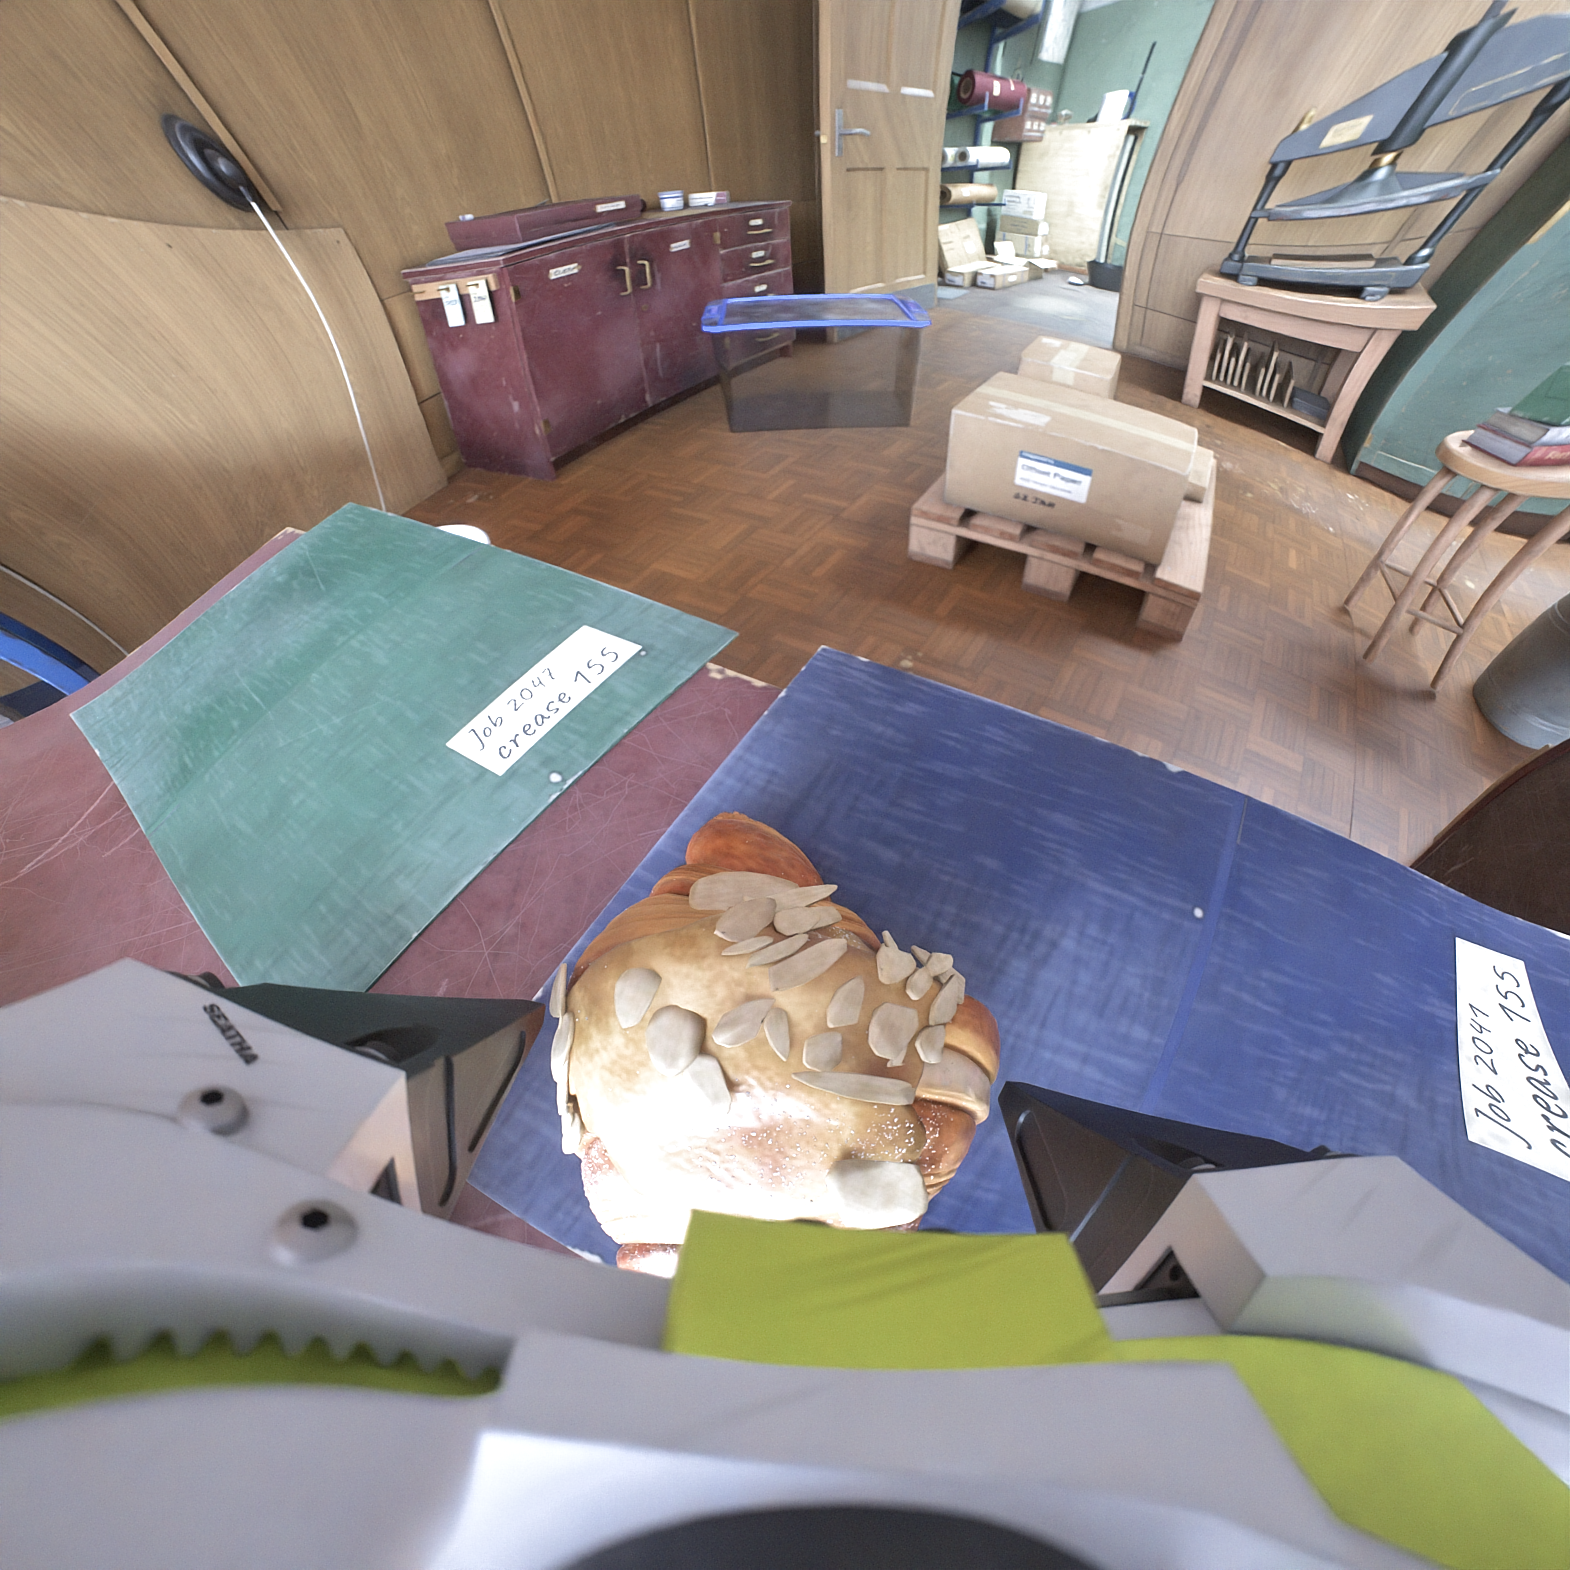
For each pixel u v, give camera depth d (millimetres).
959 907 200
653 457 1879
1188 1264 61
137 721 264
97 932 194
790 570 1509
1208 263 2091
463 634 279
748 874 140
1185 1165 78
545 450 1733
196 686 276
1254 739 1201
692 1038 105
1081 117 3918
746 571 1512
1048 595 1436
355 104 1149
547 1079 171
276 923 198
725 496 1716
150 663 294
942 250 3464
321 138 1126
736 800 224
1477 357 1574
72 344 984
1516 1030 158
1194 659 1330
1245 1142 89
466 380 1610
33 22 937
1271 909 194
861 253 2281
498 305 1328
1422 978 173
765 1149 104
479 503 1786
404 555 323
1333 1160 72
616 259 1458
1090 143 3537
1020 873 206
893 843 213
